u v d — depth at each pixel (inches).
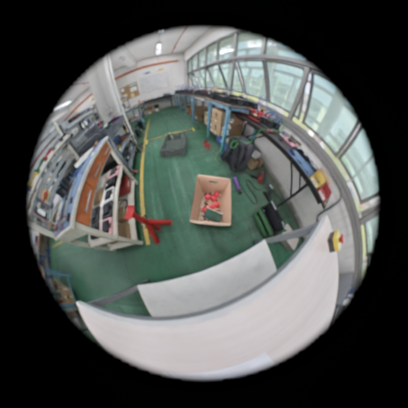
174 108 124.87
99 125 17.53
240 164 46.21
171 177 50.23
